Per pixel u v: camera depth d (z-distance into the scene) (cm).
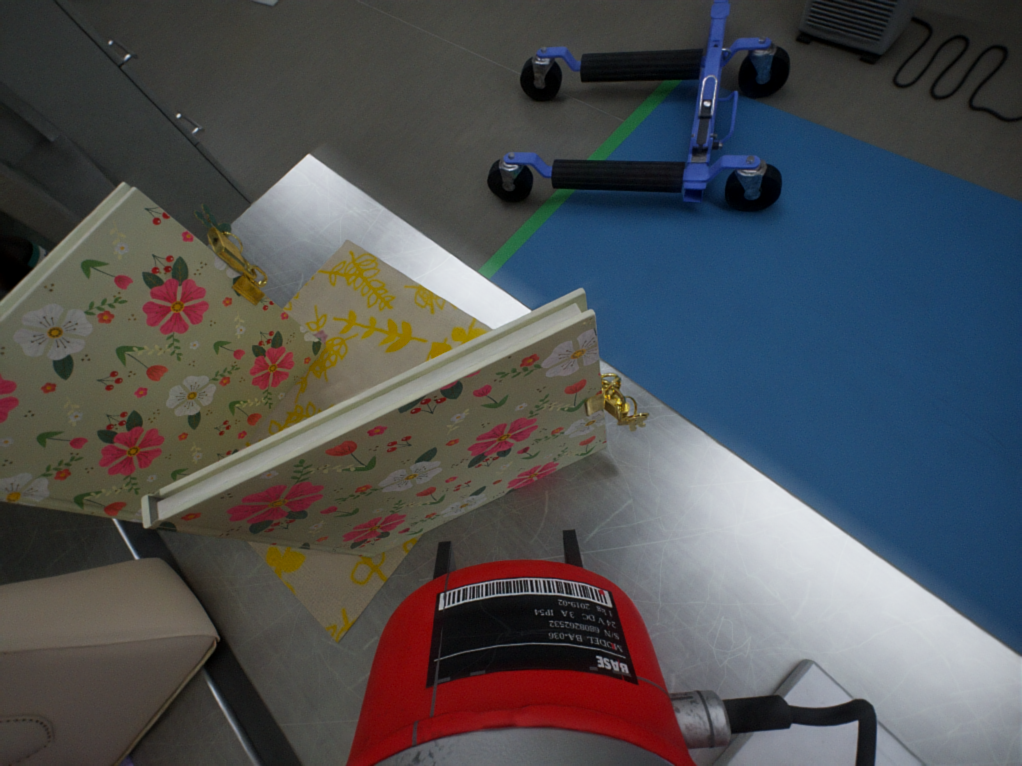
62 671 24.5
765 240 122.6
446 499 27.1
